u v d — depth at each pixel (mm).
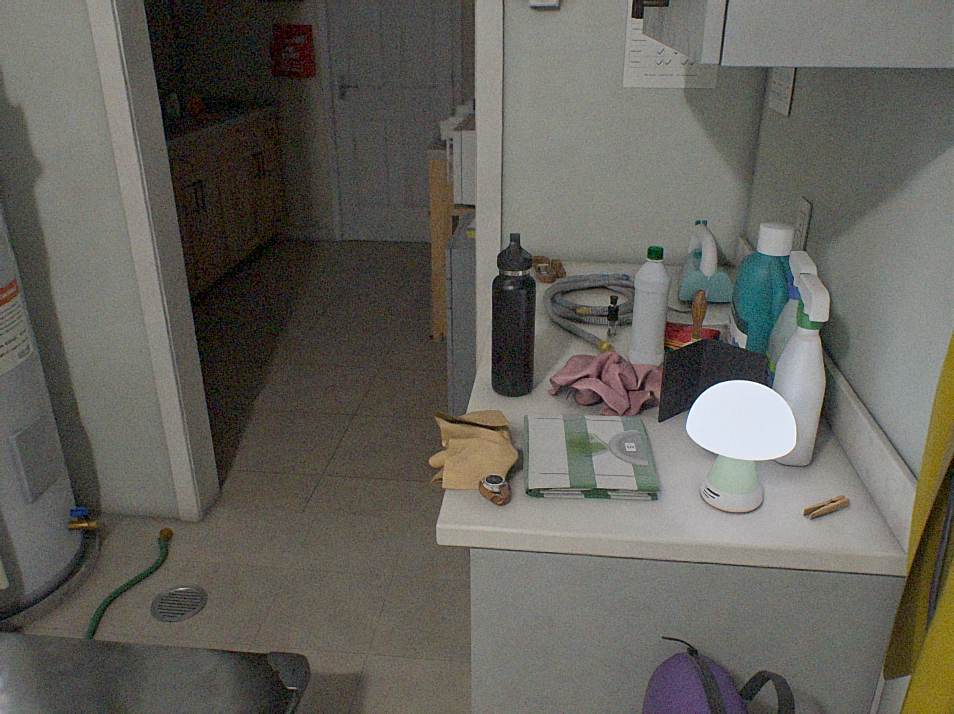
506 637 1102
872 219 1181
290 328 4060
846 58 775
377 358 3720
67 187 2161
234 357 3731
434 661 2017
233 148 4575
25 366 2055
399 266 5003
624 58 1882
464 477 1115
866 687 1070
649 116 1928
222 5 4997
